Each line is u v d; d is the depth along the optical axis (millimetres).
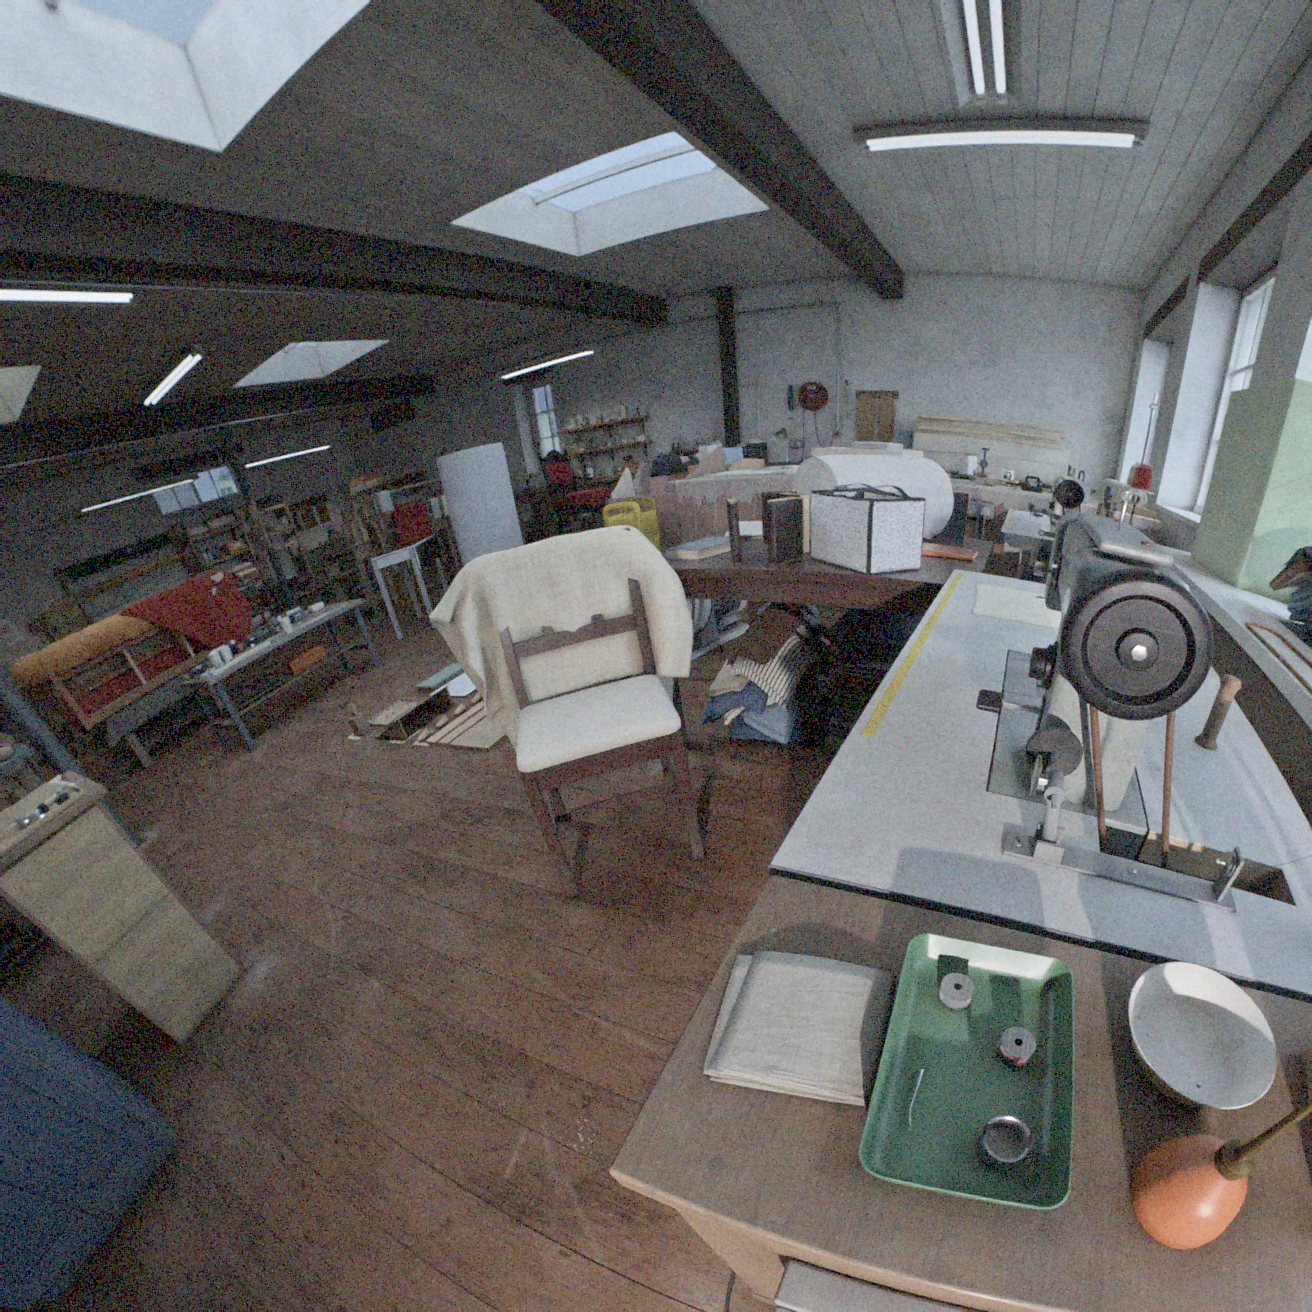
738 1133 322
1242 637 907
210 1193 867
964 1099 334
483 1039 1237
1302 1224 257
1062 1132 301
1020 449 4224
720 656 2857
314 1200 910
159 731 2866
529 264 2670
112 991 1256
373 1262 844
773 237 2800
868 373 4451
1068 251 2628
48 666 1836
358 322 2756
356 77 757
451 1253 884
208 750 2733
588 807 1588
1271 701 832
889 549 1401
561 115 1201
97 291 1091
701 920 1510
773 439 5248
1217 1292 239
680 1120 327
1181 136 1183
